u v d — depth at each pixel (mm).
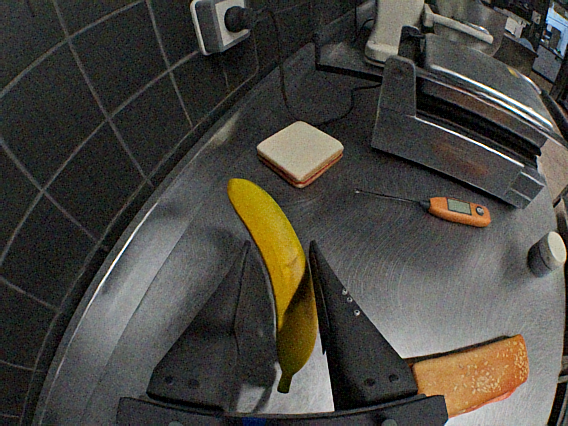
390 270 304
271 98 469
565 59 1756
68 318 203
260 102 437
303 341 162
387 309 276
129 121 231
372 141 401
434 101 302
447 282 283
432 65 265
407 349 244
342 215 357
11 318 123
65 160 172
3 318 113
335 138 452
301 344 161
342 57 684
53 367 163
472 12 369
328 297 128
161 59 233
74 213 197
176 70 262
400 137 364
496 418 157
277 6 387
